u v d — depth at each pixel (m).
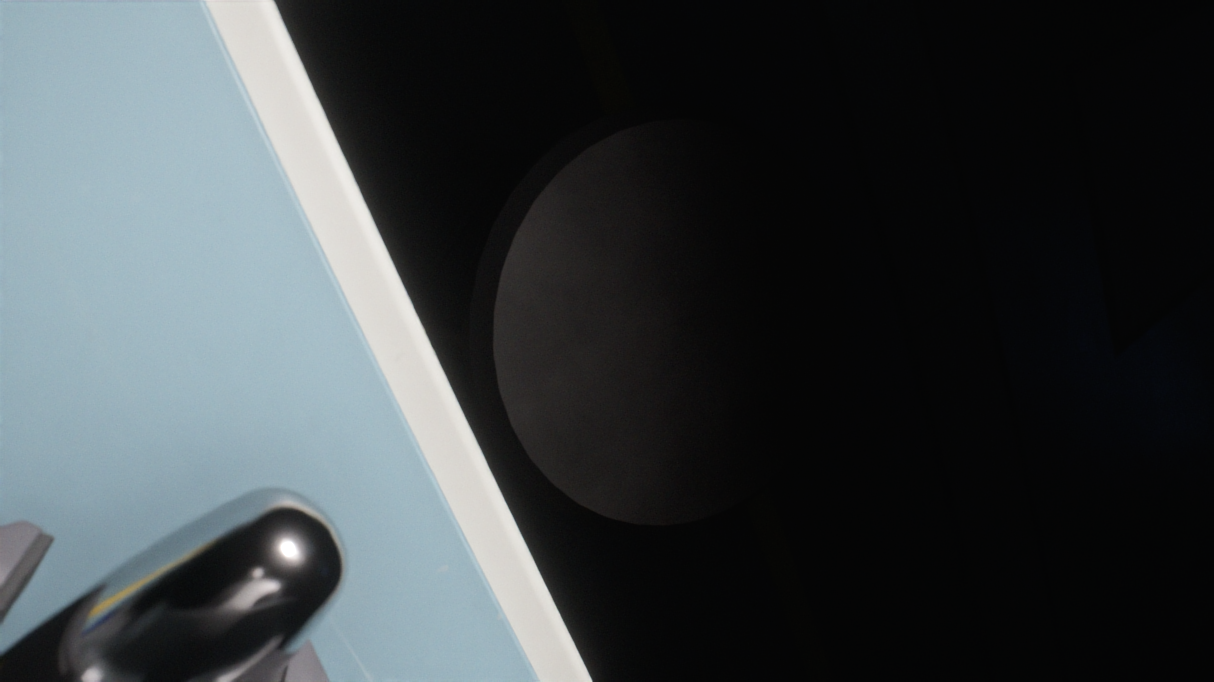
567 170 0.441
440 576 0.130
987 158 1.301
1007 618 1.475
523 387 0.443
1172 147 1.557
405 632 0.129
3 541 0.092
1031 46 1.324
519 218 0.434
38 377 0.101
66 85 0.099
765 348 0.515
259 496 0.096
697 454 0.501
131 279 0.105
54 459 0.103
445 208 0.900
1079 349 1.481
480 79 0.901
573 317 0.451
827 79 1.127
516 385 0.442
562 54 0.942
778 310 0.517
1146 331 1.585
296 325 0.116
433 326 0.616
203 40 0.106
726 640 1.161
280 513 0.094
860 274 1.197
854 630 1.284
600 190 0.451
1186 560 1.786
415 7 0.858
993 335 1.356
